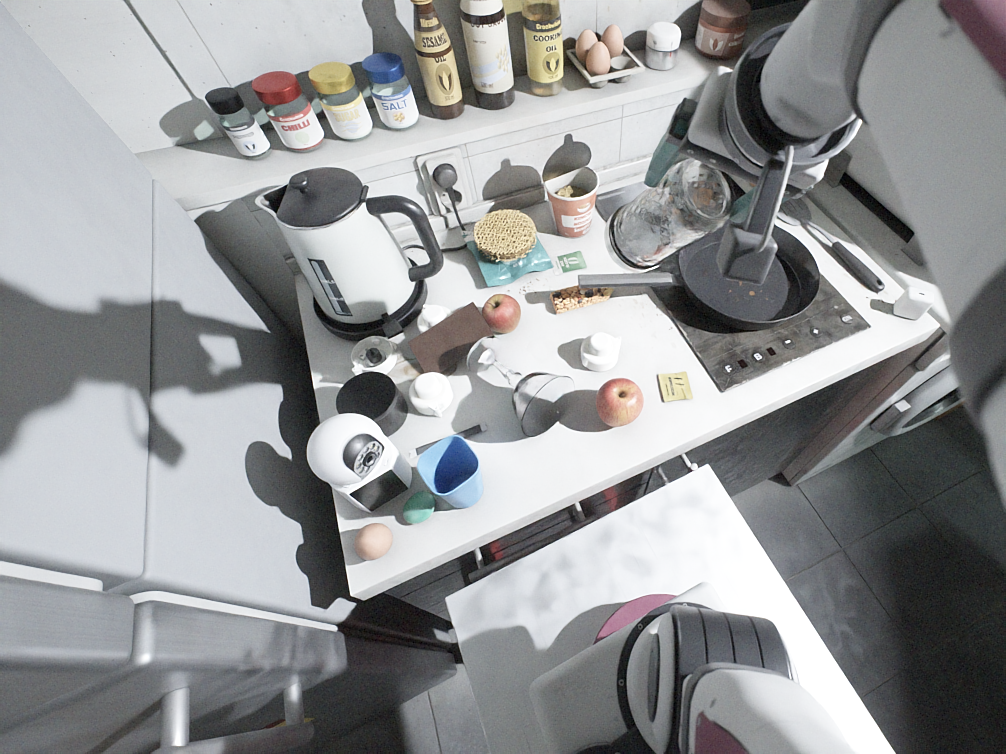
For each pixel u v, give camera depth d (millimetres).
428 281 870
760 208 258
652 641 329
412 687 1064
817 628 1355
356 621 749
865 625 1363
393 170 816
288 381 839
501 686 550
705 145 293
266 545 578
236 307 745
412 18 770
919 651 1333
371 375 695
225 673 456
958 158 99
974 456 1647
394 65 740
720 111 274
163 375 509
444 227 936
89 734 422
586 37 863
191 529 463
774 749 174
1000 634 1362
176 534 442
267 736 512
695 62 952
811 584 1416
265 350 792
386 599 916
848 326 829
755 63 251
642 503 665
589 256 911
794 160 249
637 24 933
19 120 454
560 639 576
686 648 291
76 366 405
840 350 808
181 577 429
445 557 641
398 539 631
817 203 1053
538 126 870
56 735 392
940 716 1259
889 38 134
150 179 642
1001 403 78
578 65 877
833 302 858
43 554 325
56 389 379
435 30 726
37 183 445
